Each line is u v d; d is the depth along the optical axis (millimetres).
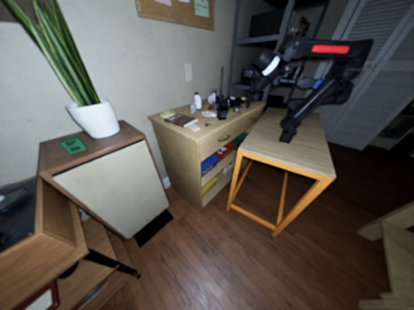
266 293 734
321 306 689
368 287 741
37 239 342
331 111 1830
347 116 1744
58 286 549
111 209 579
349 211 1108
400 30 1222
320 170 518
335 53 443
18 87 476
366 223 1025
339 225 1018
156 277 800
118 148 505
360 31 1371
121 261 791
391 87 1409
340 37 1446
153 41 725
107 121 519
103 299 665
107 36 586
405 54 1270
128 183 587
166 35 759
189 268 830
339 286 747
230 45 1175
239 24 1146
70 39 418
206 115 840
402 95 1382
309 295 722
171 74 884
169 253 898
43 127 562
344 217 1068
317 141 698
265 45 1580
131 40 653
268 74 510
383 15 1253
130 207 657
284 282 767
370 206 1140
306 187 1325
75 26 511
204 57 1023
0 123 480
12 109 486
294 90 1957
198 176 791
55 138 551
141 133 568
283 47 455
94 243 678
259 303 703
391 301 573
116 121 566
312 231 988
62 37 388
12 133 509
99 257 500
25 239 332
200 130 666
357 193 1251
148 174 651
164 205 872
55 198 507
